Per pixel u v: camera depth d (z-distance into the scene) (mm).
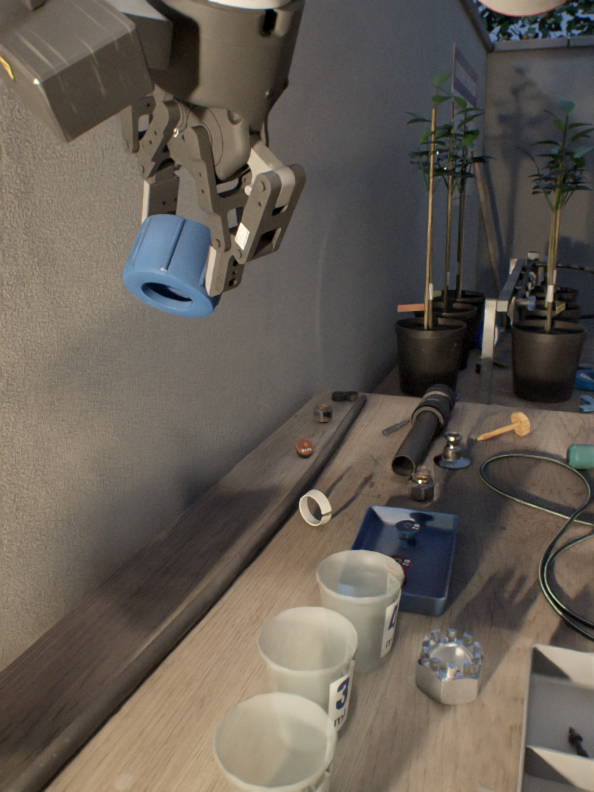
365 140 1401
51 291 553
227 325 871
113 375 647
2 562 528
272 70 298
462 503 769
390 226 1689
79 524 618
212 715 463
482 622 558
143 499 719
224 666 512
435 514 704
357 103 1322
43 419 559
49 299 552
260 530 686
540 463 874
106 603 593
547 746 426
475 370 1754
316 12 1062
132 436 688
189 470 811
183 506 805
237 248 351
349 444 952
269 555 668
